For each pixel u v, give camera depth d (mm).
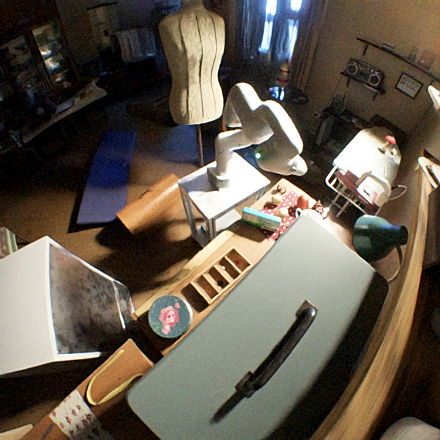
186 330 528
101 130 2320
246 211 715
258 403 210
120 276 1350
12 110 1554
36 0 704
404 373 136
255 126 449
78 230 1505
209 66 820
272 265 317
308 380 228
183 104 964
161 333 503
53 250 592
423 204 266
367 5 920
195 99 956
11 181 1763
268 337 259
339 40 1359
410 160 1113
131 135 2155
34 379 818
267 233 764
